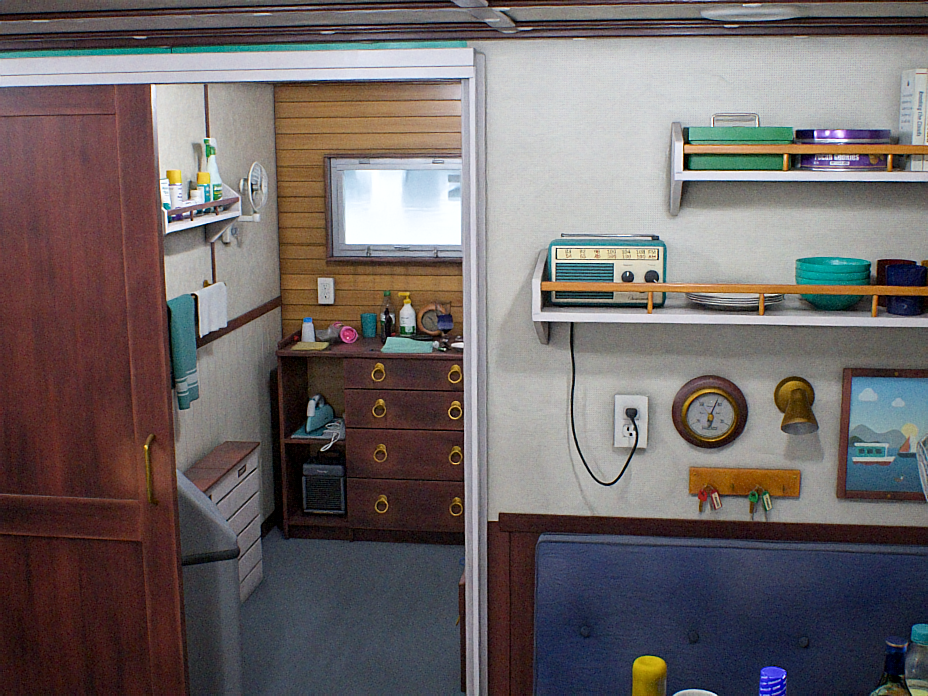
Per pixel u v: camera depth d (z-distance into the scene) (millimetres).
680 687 2599
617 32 2426
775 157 2315
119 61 2582
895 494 2570
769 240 2522
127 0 1846
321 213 5356
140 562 2823
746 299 2343
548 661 2645
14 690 2940
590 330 2611
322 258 5394
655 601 2597
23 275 2727
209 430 4563
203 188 4239
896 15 2194
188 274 4316
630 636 2614
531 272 2605
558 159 2551
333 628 4307
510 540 2729
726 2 1856
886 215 2479
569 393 2644
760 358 2571
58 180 2672
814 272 2349
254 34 2438
